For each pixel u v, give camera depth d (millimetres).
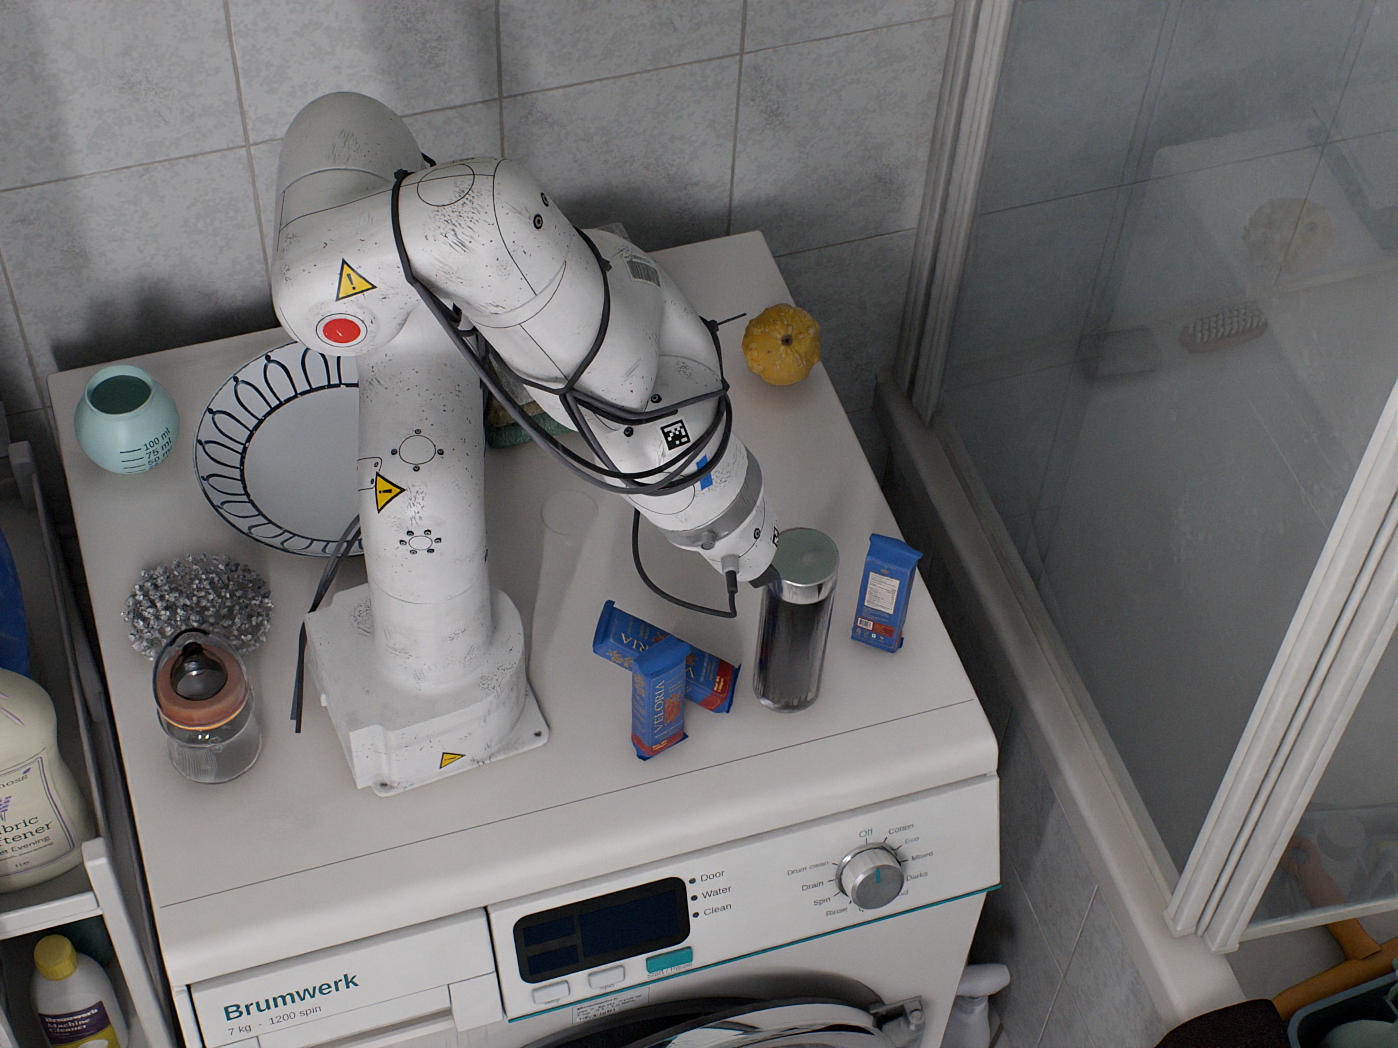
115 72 1675
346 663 1576
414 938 1573
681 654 1547
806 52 1877
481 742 1602
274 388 1791
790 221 2034
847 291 2136
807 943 1717
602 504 1763
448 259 1240
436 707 1557
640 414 1353
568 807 1601
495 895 1579
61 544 2068
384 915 1557
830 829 1640
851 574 1733
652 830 1596
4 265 1788
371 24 1714
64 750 1755
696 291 1901
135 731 1623
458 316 1285
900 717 1658
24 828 1625
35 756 1568
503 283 1255
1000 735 2229
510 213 1238
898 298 2168
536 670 1669
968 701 1669
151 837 1573
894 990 1840
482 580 1512
